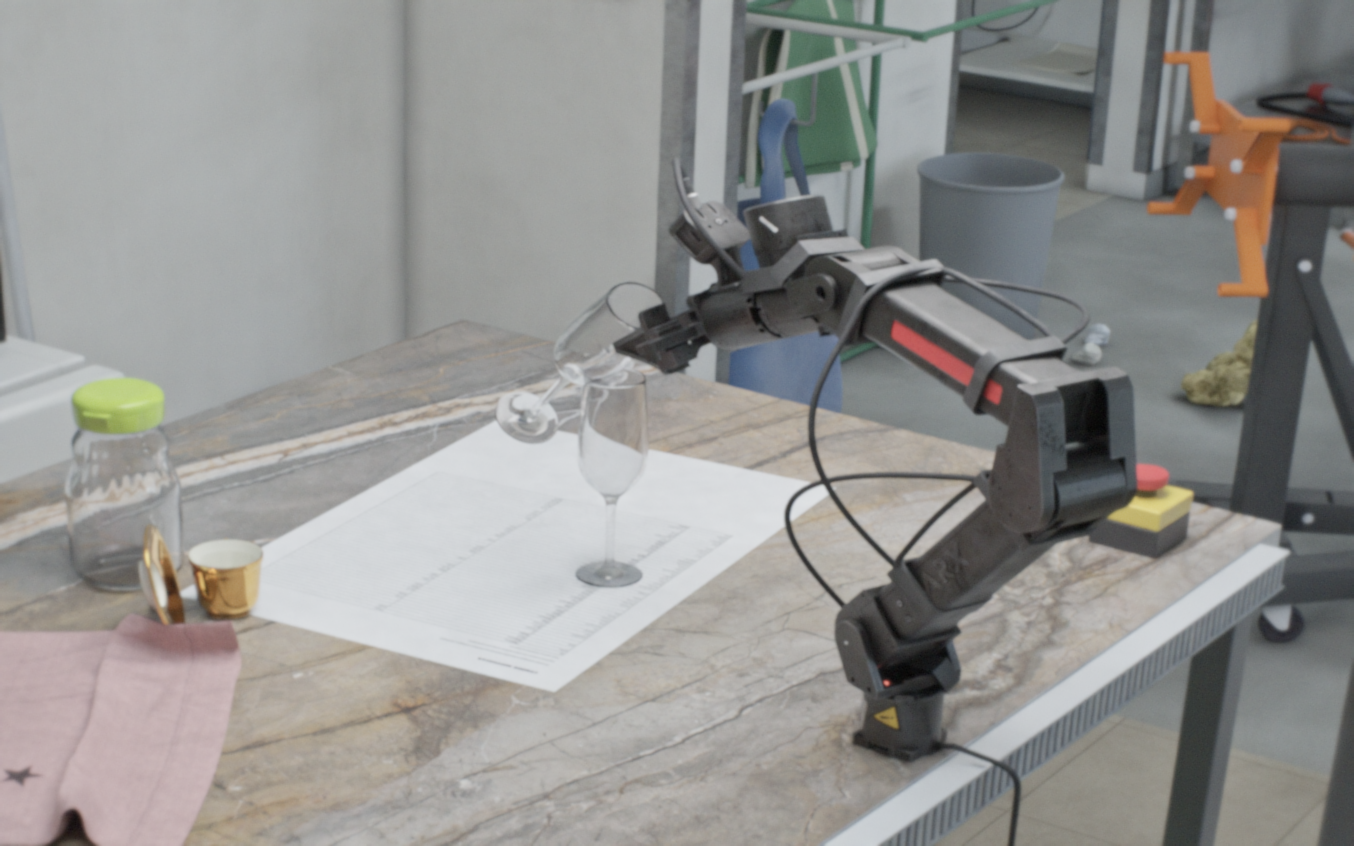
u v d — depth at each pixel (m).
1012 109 7.310
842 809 1.933
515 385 2.790
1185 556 2.399
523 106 3.888
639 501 2.491
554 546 2.384
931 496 2.523
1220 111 3.922
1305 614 4.123
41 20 3.359
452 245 4.064
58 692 2.071
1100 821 3.474
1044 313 5.554
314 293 3.974
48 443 2.729
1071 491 1.769
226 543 2.236
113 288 3.616
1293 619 4.008
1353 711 0.237
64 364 2.807
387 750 2.002
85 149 3.494
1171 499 2.401
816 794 1.954
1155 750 3.671
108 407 2.188
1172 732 3.725
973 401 1.818
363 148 3.969
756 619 2.247
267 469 2.543
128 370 3.689
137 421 2.200
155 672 2.111
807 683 2.132
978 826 3.455
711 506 2.484
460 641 2.189
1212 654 2.512
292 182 3.859
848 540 2.416
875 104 5.111
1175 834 2.611
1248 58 6.753
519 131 3.909
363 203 4.007
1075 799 3.531
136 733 2.009
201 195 3.707
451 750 2.005
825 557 2.377
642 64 3.740
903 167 5.382
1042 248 5.252
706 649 2.188
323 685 2.104
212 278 3.777
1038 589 2.321
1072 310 5.579
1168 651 2.254
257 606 2.243
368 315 4.097
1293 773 3.612
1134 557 2.394
